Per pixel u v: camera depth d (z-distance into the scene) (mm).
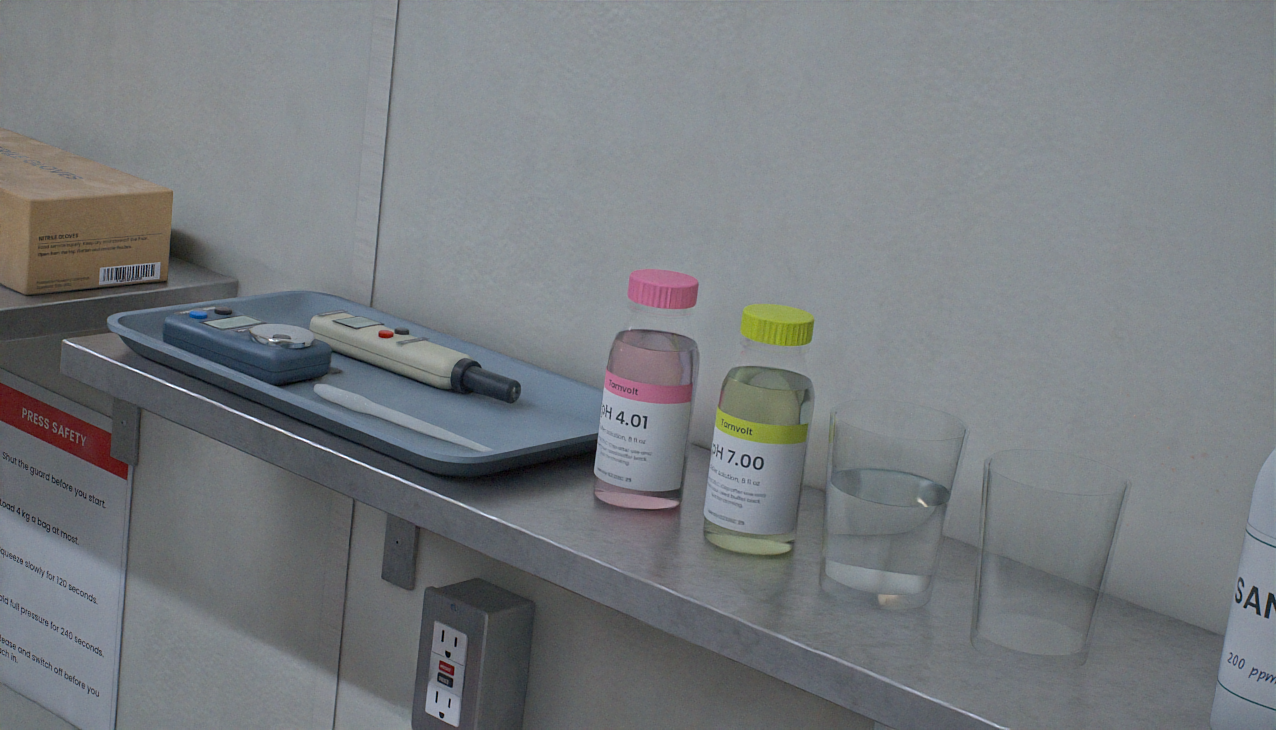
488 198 1710
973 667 1286
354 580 1852
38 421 2088
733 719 1622
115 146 1977
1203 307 1360
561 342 1682
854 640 1304
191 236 1928
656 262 1617
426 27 1730
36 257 1777
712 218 1581
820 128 1516
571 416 1633
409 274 1772
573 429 1605
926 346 1484
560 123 1657
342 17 1785
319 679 1890
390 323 1756
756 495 1401
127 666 2052
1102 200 1393
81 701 2097
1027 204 1426
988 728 1220
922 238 1477
